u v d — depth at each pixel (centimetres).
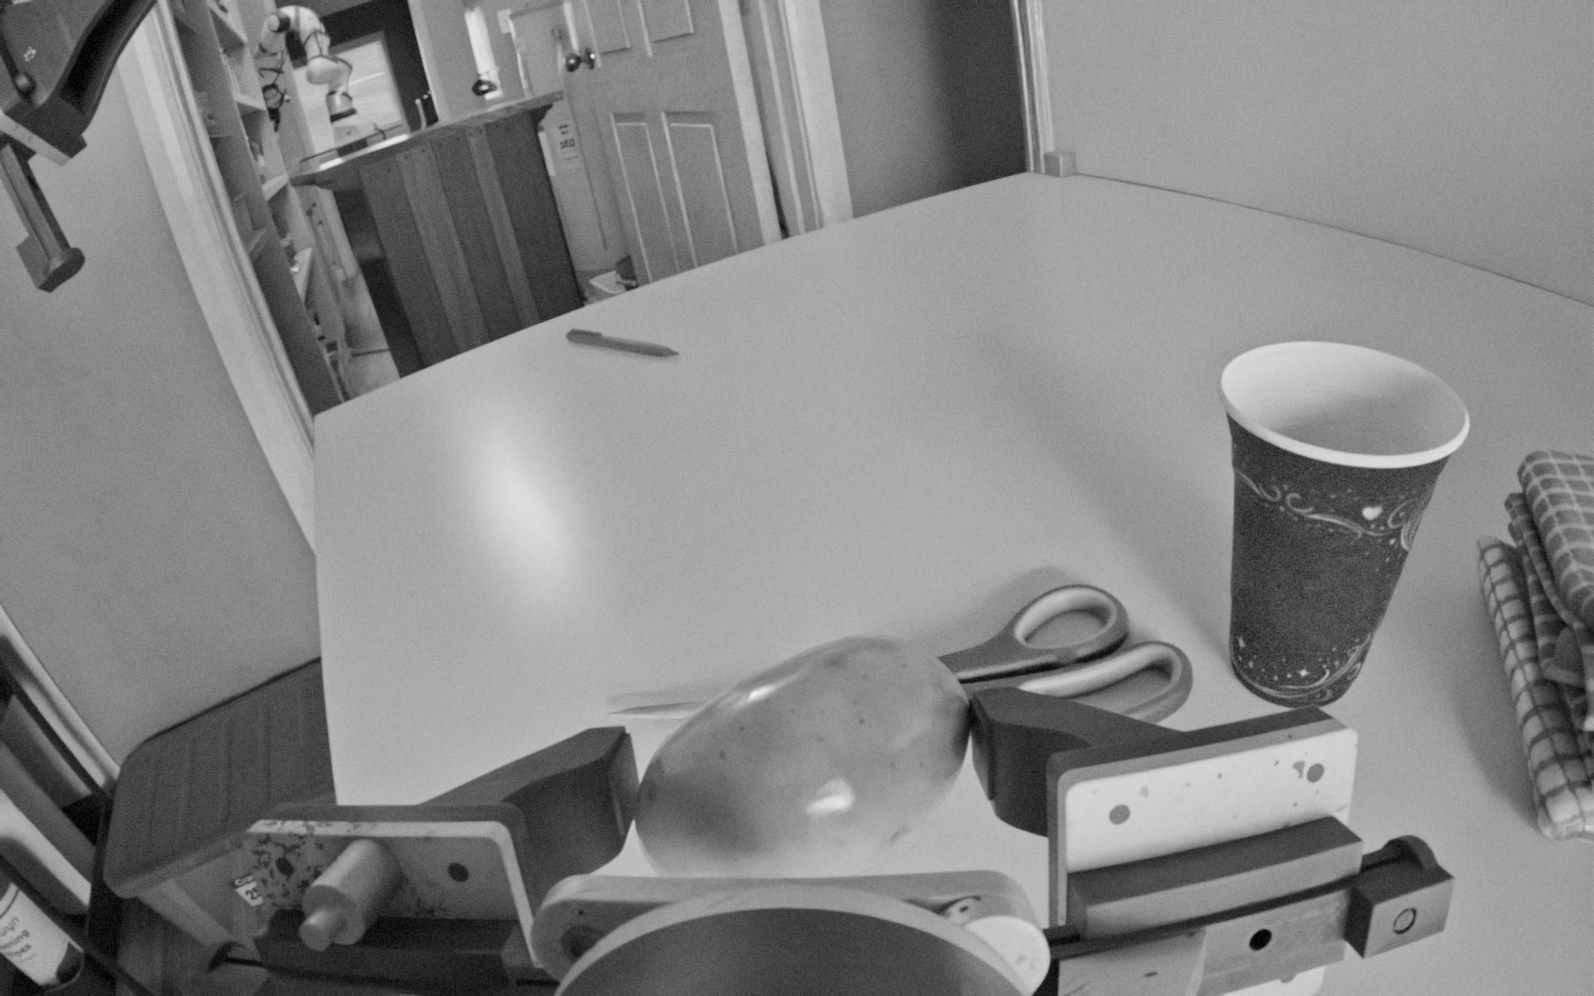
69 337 85.3
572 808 15.0
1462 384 42.4
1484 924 18.1
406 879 10.1
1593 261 47.6
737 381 56.9
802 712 15.3
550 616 38.3
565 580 40.5
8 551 89.1
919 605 34.9
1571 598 20.3
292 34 902.0
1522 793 21.1
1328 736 9.9
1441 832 21.0
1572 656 19.7
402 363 245.5
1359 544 21.6
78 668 100.7
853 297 67.4
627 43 165.7
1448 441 21.2
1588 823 18.5
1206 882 9.3
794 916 7.2
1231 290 58.3
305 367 232.5
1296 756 10.0
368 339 361.4
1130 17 77.4
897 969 6.6
